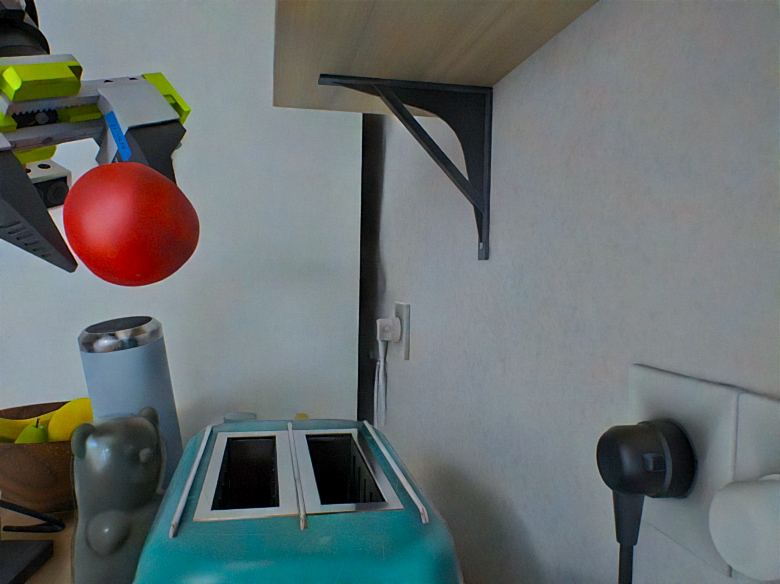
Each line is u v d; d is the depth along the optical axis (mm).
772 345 258
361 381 1358
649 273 342
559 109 450
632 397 341
